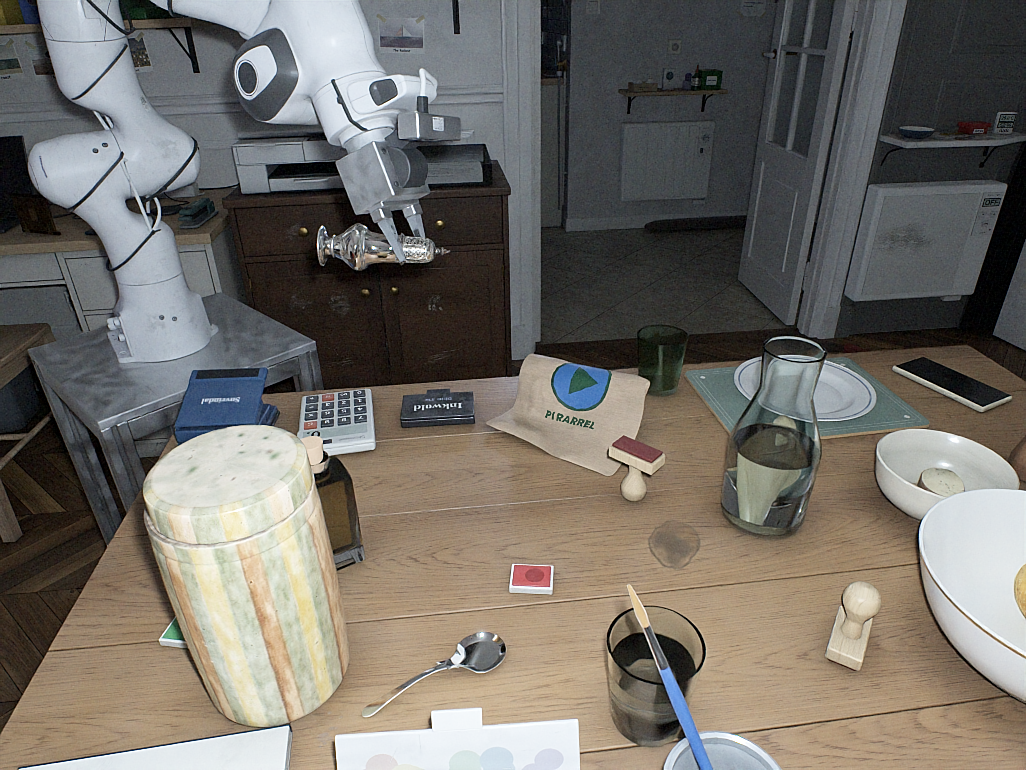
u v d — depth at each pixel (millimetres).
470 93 2299
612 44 3875
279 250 2056
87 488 1405
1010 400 1002
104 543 1870
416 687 599
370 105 711
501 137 2400
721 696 586
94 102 1014
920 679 595
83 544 1867
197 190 2266
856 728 556
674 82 3895
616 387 927
